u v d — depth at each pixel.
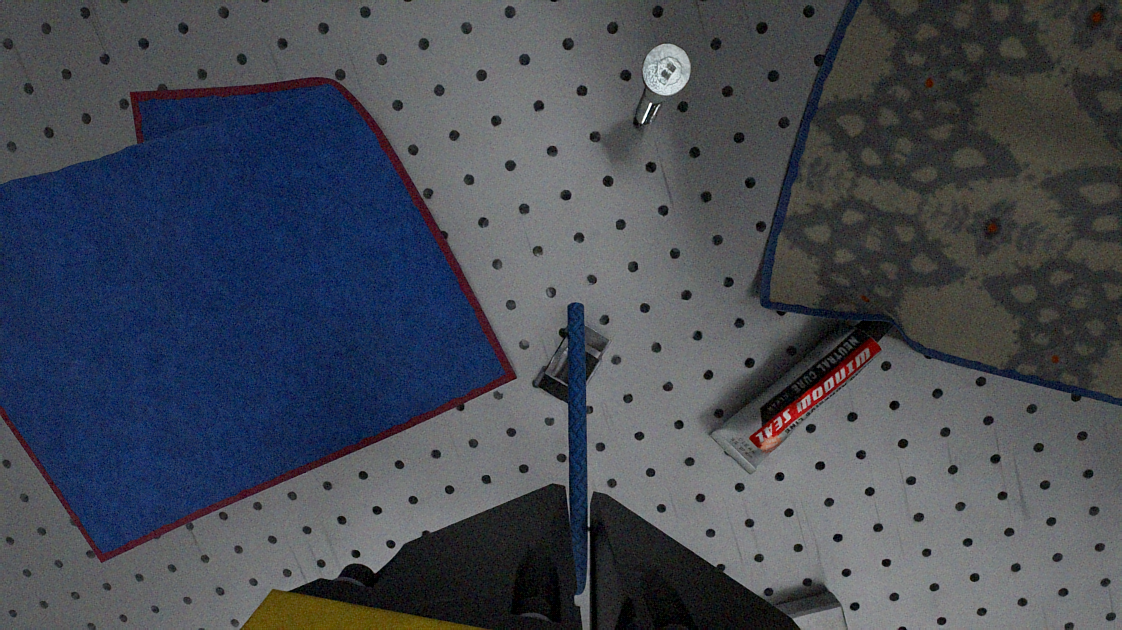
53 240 0.232
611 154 0.220
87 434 0.251
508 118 0.219
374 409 0.242
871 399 0.234
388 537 0.256
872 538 0.246
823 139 0.214
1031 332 0.224
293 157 0.216
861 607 0.252
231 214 0.223
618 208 0.224
